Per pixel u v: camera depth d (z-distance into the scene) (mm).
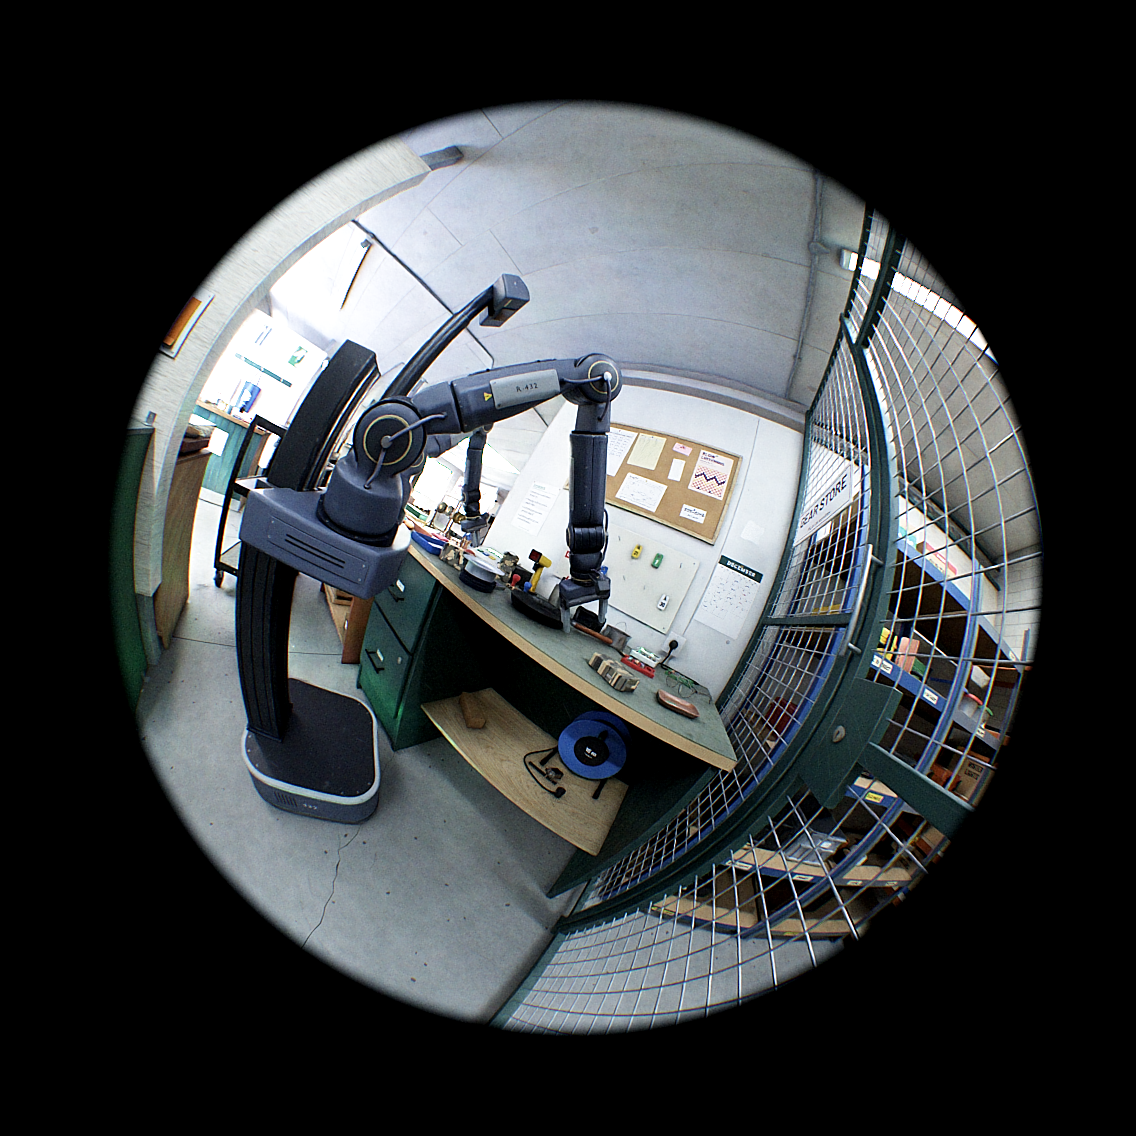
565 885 372
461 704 952
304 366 1456
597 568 544
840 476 433
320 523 244
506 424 3350
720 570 968
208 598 370
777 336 609
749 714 704
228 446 657
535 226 460
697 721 489
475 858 453
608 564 1160
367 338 1644
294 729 347
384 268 637
